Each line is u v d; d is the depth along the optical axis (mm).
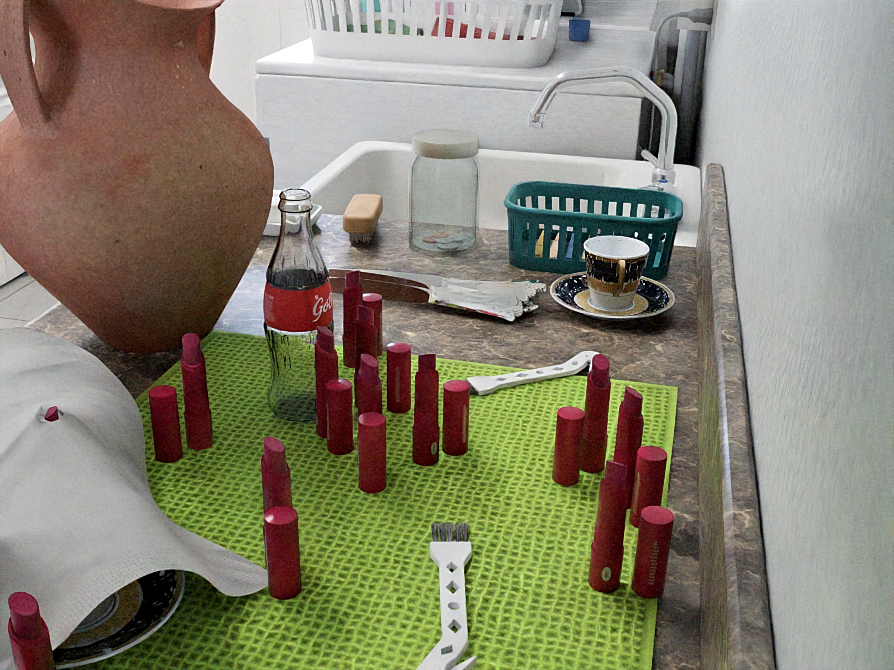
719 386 639
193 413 725
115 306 818
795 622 385
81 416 634
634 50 2079
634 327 962
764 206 661
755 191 733
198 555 598
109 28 748
